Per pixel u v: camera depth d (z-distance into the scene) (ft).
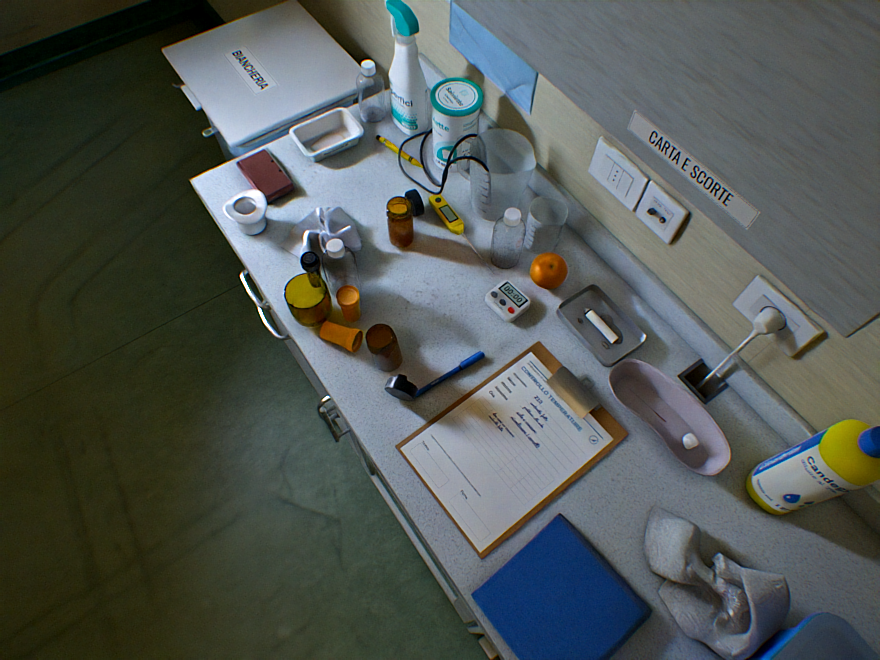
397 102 4.035
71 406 6.308
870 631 2.688
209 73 4.720
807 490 2.586
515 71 2.730
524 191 3.971
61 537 5.650
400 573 5.532
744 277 2.847
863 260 1.171
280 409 6.317
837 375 2.671
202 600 5.398
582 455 3.077
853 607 2.738
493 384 3.268
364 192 3.953
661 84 1.371
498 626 2.654
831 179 1.140
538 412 3.191
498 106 3.886
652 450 3.104
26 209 7.631
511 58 2.704
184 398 6.367
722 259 2.908
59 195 7.751
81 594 5.406
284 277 3.615
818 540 2.886
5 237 7.400
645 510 2.953
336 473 5.988
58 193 7.767
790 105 1.133
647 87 1.411
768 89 1.154
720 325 3.169
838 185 1.134
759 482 2.874
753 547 2.869
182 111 8.544
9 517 5.734
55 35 8.876
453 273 3.641
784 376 2.959
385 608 5.384
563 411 3.195
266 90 4.622
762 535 2.897
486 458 3.064
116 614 5.330
